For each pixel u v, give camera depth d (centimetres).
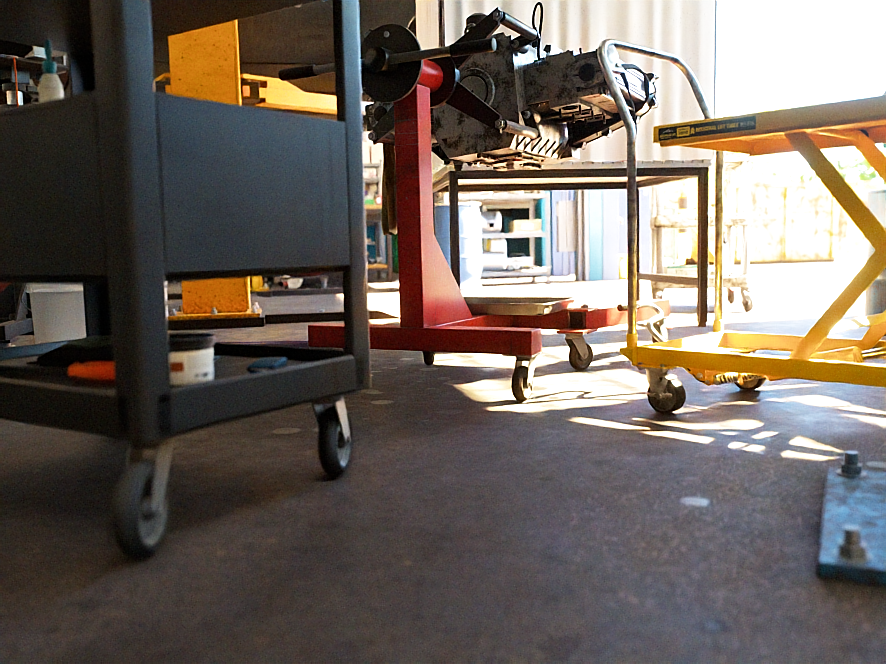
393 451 162.3
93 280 108.6
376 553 108.4
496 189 446.7
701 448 158.6
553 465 149.1
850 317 406.2
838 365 162.4
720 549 106.8
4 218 116.4
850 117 154.8
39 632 88.0
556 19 356.1
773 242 1230.1
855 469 130.5
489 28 217.1
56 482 146.1
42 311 277.1
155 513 108.1
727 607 89.9
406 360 291.8
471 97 221.3
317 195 129.1
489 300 284.5
